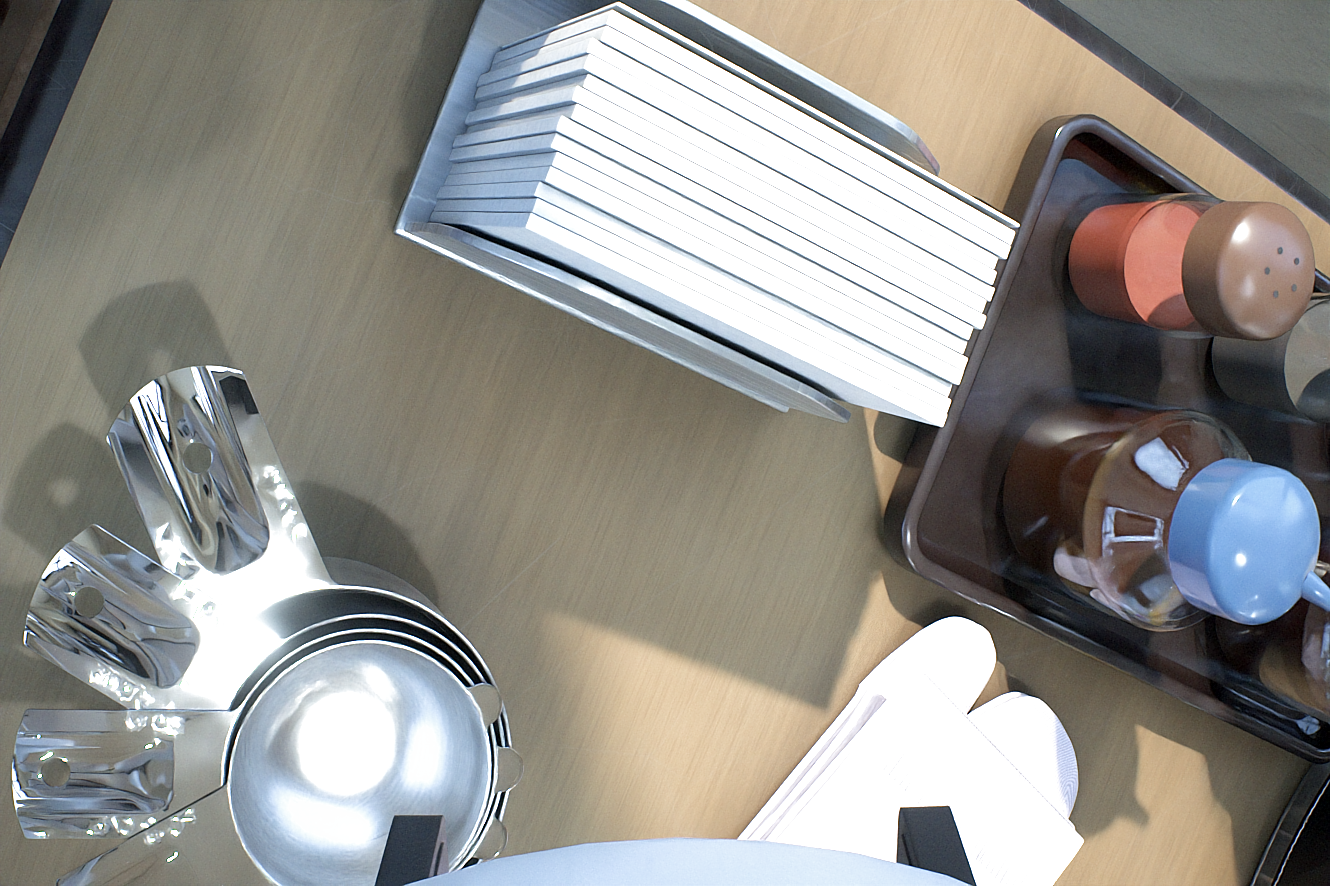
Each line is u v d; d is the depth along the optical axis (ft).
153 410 1.049
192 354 1.220
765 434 1.410
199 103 1.199
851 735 1.453
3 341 1.166
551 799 1.377
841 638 1.464
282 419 1.253
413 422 1.292
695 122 1.017
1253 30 2.939
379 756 1.215
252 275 1.230
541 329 1.323
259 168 1.222
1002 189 1.470
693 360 1.319
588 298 1.140
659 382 1.367
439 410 1.299
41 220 1.166
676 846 0.301
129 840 1.065
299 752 1.191
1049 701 1.561
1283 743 1.615
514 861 0.304
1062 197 1.477
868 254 1.074
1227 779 1.664
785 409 1.404
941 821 0.398
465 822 1.175
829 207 1.062
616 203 1.005
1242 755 1.668
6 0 2.003
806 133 1.047
